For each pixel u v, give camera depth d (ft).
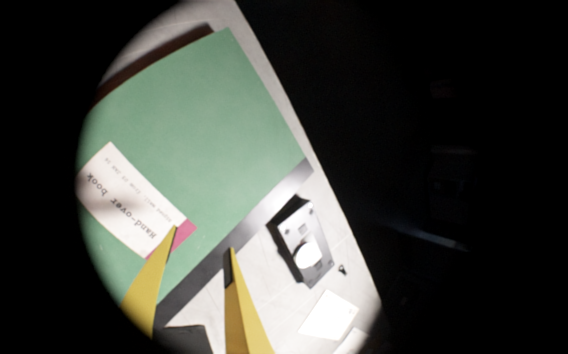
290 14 3.540
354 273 1.421
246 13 3.046
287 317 1.070
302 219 0.917
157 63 0.497
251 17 3.111
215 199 0.659
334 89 4.509
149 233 0.550
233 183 0.688
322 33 4.077
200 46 0.555
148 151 0.524
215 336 0.814
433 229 9.647
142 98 0.492
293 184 0.846
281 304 1.025
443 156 8.705
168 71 0.518
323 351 1.395
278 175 0.795
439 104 9.541
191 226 0.623
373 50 5.271
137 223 0.528
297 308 1.107
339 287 1.332
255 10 3.125
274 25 3.388
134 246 0.528
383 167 6.315
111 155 0.468
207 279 0.677
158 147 0.538
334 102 4.564
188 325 0.733
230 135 0.658
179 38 0.579
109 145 0.461
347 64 4.671
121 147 0.481
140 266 0.543
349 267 1.363
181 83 0.545
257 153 0.726
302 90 3.976
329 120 4.545
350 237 1.306
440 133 10.009
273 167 0.775
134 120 0.490
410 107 7.108
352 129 5.087
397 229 7.801
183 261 0.621
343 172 5.107
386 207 6.853
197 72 0.566
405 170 7.435
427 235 10.992
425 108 8.137
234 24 0.675
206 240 0.659
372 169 5.920
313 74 4.085
